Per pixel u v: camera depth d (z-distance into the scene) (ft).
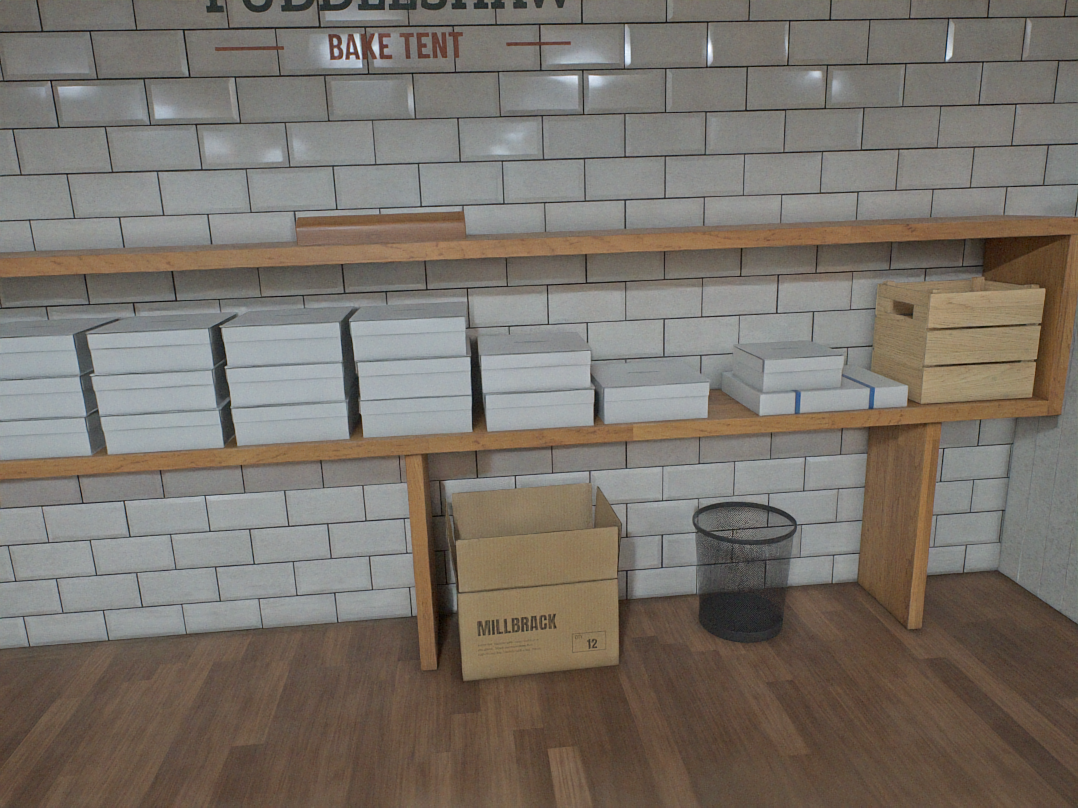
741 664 6.326
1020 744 5.319
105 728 5.805
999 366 6.211
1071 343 6.610
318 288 6.417
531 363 5.811
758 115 6.425
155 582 6.897
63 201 6.069
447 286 6.523
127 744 5.622
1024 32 6.483
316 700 6.050
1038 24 6.461
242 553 6.910
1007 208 6.827
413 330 5.669
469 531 6.896
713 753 5.332
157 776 5.293
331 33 5.965
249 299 6.395
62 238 6.134
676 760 5.278
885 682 6.034
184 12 5.834
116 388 5.540
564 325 6.701
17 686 6.360
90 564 6.805
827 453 7.231
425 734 5.621
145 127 6.007
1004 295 6.069
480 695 6.043
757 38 6.274
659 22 6.189
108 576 6.851
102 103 5.929
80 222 6.122
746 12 6.225
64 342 5.449
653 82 6.279
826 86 6.434
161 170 6.099
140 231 6.178
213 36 5.892
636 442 7.016
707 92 6.338
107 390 5.549
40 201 6.053
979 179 6.733
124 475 6.639
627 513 7.191
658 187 6.486
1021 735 5.405
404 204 6.329
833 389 6.119
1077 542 6.669
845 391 6.102
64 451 5.630
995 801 4.836
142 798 5.099
